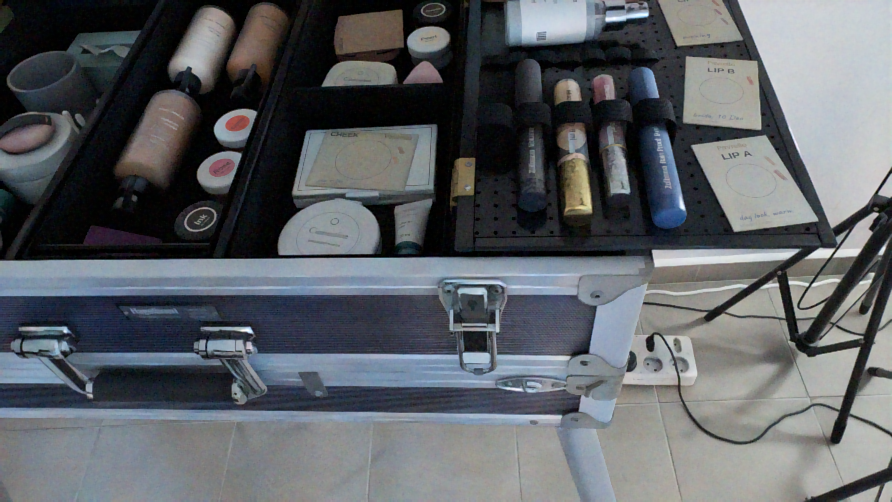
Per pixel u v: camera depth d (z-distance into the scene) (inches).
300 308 15.76
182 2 23.71
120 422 56.24
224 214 16.36
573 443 21.94
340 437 53.65
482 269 14.23
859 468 48.76
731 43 18.08
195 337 17.16
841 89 43.72
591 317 15.35
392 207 18.55
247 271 14.76
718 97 16.65
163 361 18.16
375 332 16.45
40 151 21.43
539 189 14.34
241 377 17.24
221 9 24.59
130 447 54.72
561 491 49.45
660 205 13.81
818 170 49.62
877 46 41.16
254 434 54.48
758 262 57.96
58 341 16.61
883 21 39.79
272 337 16.94
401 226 17.21
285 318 16.16
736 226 14.01
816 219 13.95
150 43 21.57
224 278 14.78
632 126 15.35
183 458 53.70
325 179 18.59
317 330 16.53
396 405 19.78
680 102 16.73
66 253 16.36
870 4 38.90
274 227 18.27
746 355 55.20
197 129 21.49
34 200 22.18
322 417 20.68
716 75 17.20
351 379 18.48
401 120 20.03
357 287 14.79
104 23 25.70
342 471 51.85
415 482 50.82
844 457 49.34
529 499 49.29
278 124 18.67
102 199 18.96
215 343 16.14
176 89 21.09
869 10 39.21
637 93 16.17
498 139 16.45
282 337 16.91
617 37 18.71
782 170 14.90
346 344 17.01
